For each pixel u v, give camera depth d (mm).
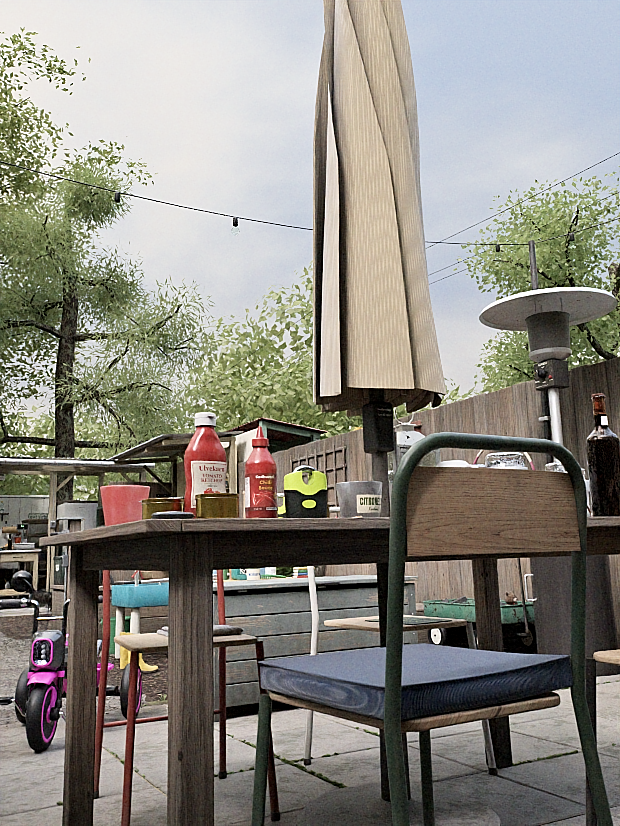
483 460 5895
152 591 5334
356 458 7450
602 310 4857
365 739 2914
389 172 2026
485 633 2564
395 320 1917
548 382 4632
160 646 2043
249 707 3594
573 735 2894
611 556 4838
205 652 1306
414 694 1064
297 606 3570
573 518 1223
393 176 2058
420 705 1066
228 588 3404
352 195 2051
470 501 1099
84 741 1905
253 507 1482
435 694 1080
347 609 3694
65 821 1877
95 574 1983
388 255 1966
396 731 1020
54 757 2811
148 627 6226
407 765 1891
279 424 9772
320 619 3615
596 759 1187
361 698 1086
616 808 2092
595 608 4262
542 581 4390
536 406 5455
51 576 11994
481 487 1112
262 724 1319
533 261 5409
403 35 2186
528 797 2196
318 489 1472
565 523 1207
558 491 1209
